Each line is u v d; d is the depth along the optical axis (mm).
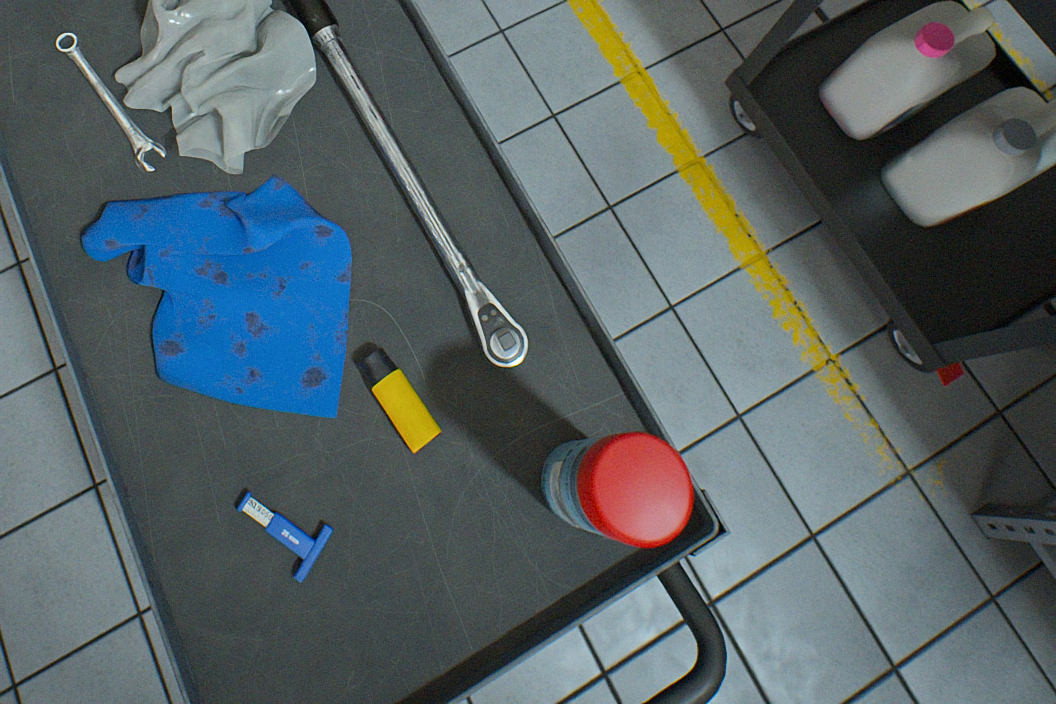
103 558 1509
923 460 1588
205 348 842
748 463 1581
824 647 1472
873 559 1524
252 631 762
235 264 880
